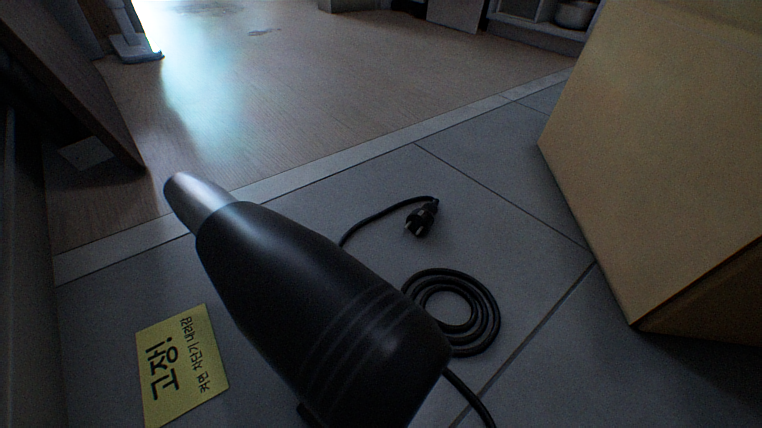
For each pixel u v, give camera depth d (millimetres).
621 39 423
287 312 137
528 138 675
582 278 404
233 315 156
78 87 437
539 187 544
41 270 343
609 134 425
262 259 153
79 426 259
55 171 502
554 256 427
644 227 347
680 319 319
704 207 282
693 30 315
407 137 648
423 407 283
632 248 361
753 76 255
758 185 242
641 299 339
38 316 297
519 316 357
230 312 160
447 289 374
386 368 119
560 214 494
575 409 289
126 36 893
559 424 280
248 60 941
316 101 753
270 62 939
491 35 1349
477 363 315
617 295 375
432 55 1084
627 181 381
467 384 300
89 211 441
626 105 399
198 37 1086
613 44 439
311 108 723
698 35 309
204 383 287
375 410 116
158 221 434
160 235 416
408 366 121
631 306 352
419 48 1139
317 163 560
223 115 674
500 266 409
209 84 792
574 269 413
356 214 467
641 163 362
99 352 303
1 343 247
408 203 489
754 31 258
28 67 349
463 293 368
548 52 1198
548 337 340
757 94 250
